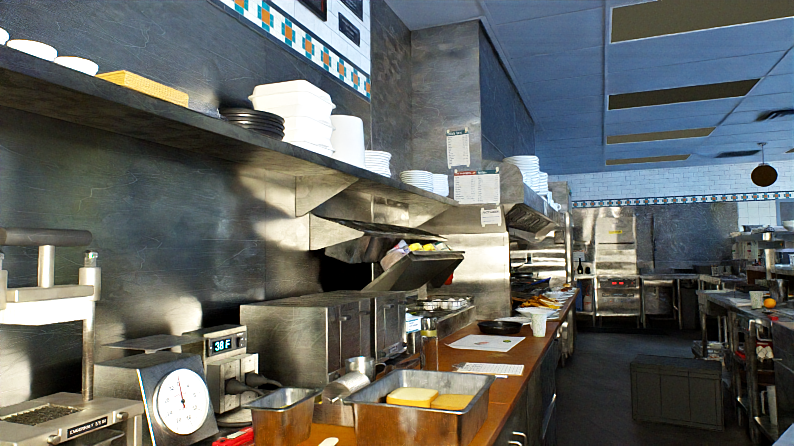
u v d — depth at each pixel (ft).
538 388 7.238
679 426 12.537
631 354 21.277
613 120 19.251
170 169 4.800
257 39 6.110
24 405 3.018
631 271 30.675
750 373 11.253
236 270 5.614
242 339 4.714
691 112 18.279
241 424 4.033
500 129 12.690
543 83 14.900
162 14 4.776
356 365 4.713
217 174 5.388
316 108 5.601
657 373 12.844
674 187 30.376
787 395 8.823
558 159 27.193
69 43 3.920
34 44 2.731
